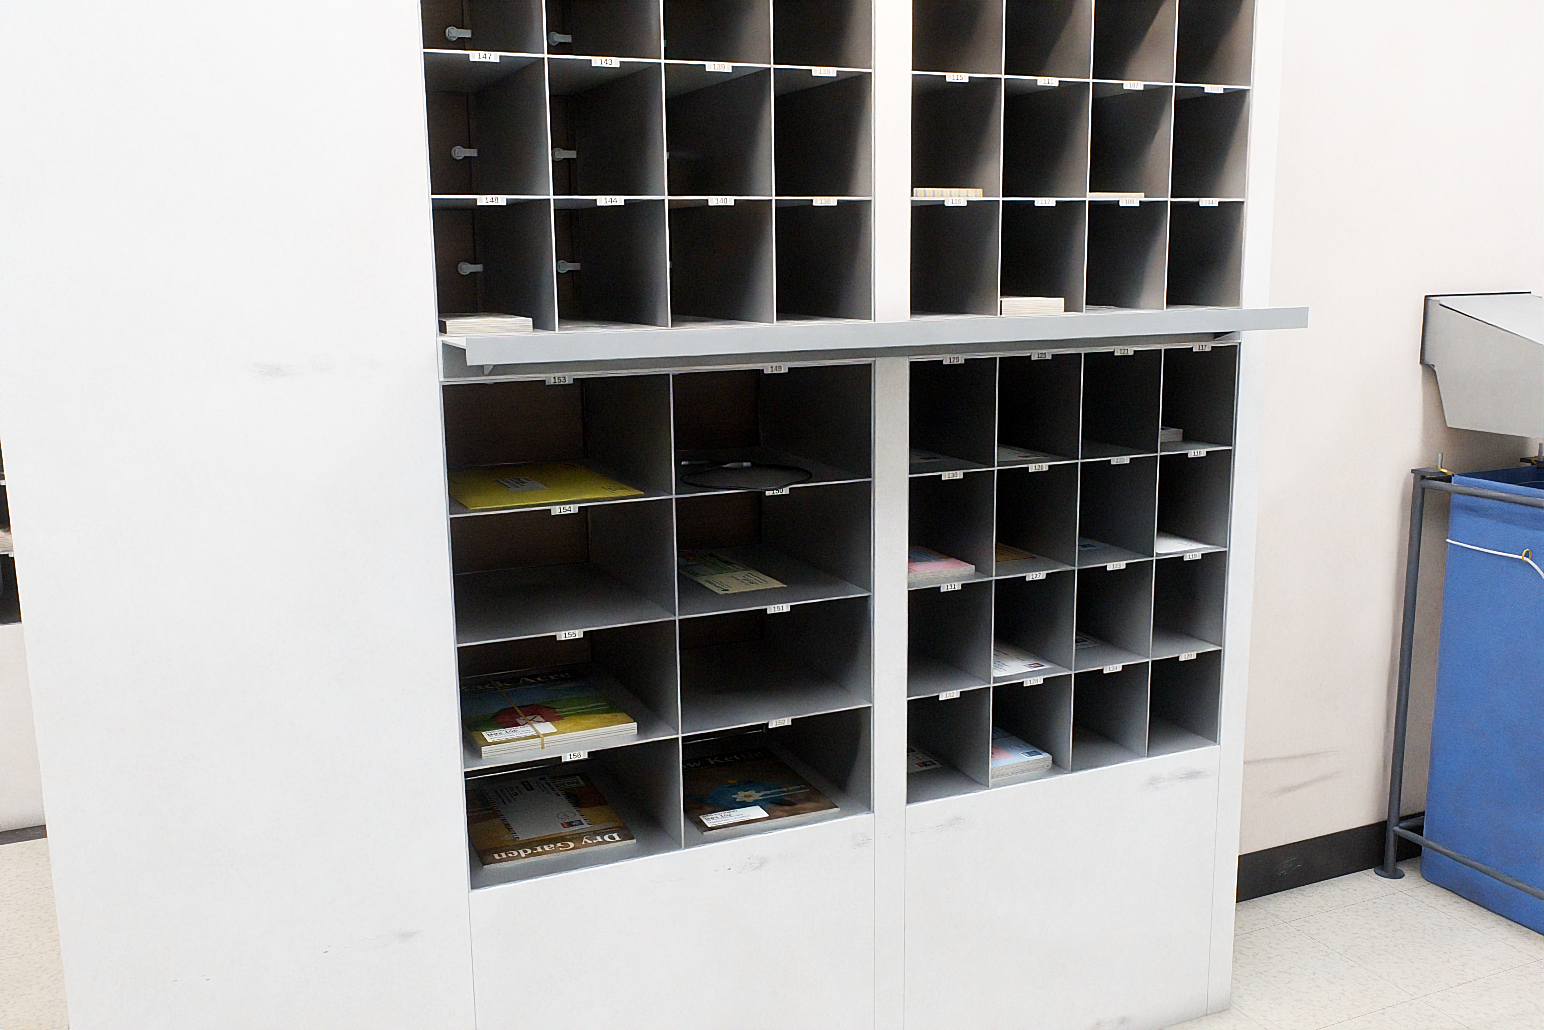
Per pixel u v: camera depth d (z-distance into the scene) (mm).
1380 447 2704
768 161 1783
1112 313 2034
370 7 1544
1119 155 2128
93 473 1509
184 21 1471
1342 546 2707
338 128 1552
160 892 1612
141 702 1568
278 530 1598
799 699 1996
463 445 2061
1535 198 2763
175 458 1540
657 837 1923
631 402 1915
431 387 1642
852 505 1971
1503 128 2695
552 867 1833
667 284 1744
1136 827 2211
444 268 2006
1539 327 2573
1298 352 2578
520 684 2031
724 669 2144
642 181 1795
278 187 1536
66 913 1574
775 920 1963
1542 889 2596
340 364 1595
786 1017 1999
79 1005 1596
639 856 1863
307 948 1694
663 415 1801
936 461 2055
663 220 1736
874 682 1966
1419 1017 2332
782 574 2059
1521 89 2697
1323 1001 2385
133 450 1521
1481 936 2602
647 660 1952
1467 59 2627
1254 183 2091
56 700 1532
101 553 1525
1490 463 2839
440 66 1704
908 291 1886
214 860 1631
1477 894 2718
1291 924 2658
